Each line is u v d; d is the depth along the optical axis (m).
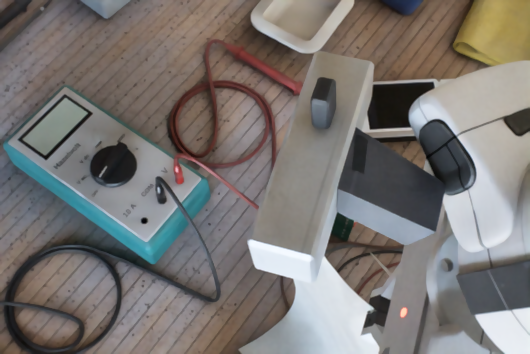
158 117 0.693
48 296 0.605
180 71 0.719
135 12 0.752
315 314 0.564
